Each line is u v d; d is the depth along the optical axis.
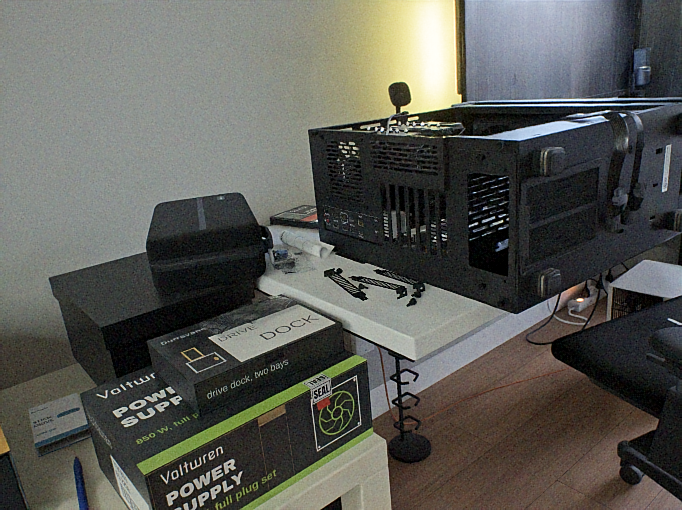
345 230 0.947
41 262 1.040
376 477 0.730
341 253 0.967
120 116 1.079
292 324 0.728
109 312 0.810
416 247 0.848
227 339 0.703
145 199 1.141
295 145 1.346
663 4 1.832
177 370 0.643
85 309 0.830
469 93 1.374
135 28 1.066
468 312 0.705
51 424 0.804
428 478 1.447
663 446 0.830
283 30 1.266
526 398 1.744
